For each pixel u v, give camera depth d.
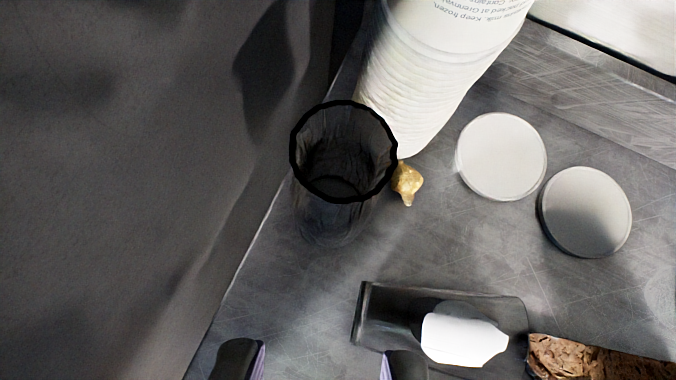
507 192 0.480
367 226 0.464
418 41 0.274
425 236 0.467
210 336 0.424
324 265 0.450
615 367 0.442
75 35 0.154
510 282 0.465
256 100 0.389
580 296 0.468
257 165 0.500
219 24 0.256
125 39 0.181
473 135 0.491
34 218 0.176
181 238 0.358
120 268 0.273
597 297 0.470
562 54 0.421
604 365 0.442
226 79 0.302
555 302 0.464
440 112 0.377
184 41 0.227
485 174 0.482
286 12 0.362
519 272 0.468
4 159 0.148
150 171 0.254
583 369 0.439
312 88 0.612
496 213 0.481
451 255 0.465
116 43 0.177
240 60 0.312
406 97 0.344
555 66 0.439
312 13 0.440
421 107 0.355
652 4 0.372
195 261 0.428
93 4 0.156
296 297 0.440
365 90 0.386
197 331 0.587
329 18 0.523
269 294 0.438
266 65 0.373
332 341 0.434
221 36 0.266
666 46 0.405
